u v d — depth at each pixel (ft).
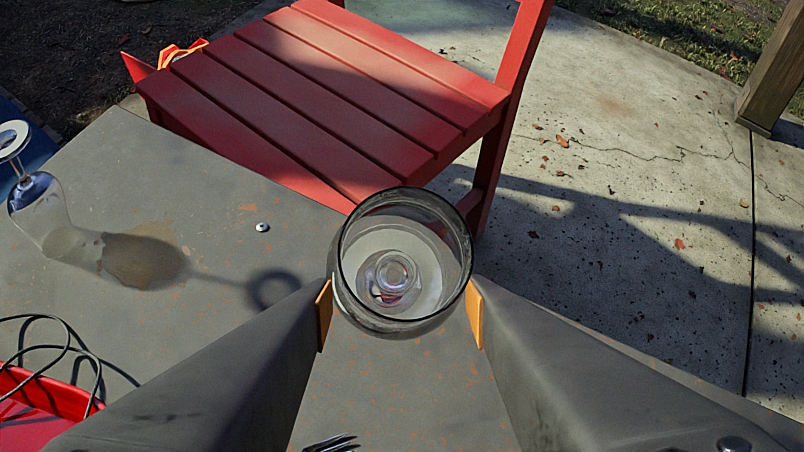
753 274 4.020
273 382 0.300
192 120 2.320
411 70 2.719
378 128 2.396
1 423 0.932
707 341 3.509
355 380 1.158
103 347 1.119
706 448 0.186
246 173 1.520
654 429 0.207
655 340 3.485
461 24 5.918
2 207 1.334
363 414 1.109
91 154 1.510
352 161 2.244
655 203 4.366
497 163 3.209
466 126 2.469
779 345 3.526
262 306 1.250
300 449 1.042
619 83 5.526
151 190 1.442
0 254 1.231
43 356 1.073
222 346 0.334
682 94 5.595
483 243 3.889
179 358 1.135
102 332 1.143
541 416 0.269
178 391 0.258
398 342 1.230
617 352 0.310
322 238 1.400
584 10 6.819
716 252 4.081
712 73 6.073
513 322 0.386
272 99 2.462
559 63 5.617
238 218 1.412
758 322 3.653
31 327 1.114
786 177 4.904
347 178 2.178
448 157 2.571
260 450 0.255
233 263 1.319
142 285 1.240
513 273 3.743
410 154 2.307
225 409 0.243
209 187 1.472
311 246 1.379
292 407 0.344
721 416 0.209
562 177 4.433
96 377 1.069
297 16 2.986
